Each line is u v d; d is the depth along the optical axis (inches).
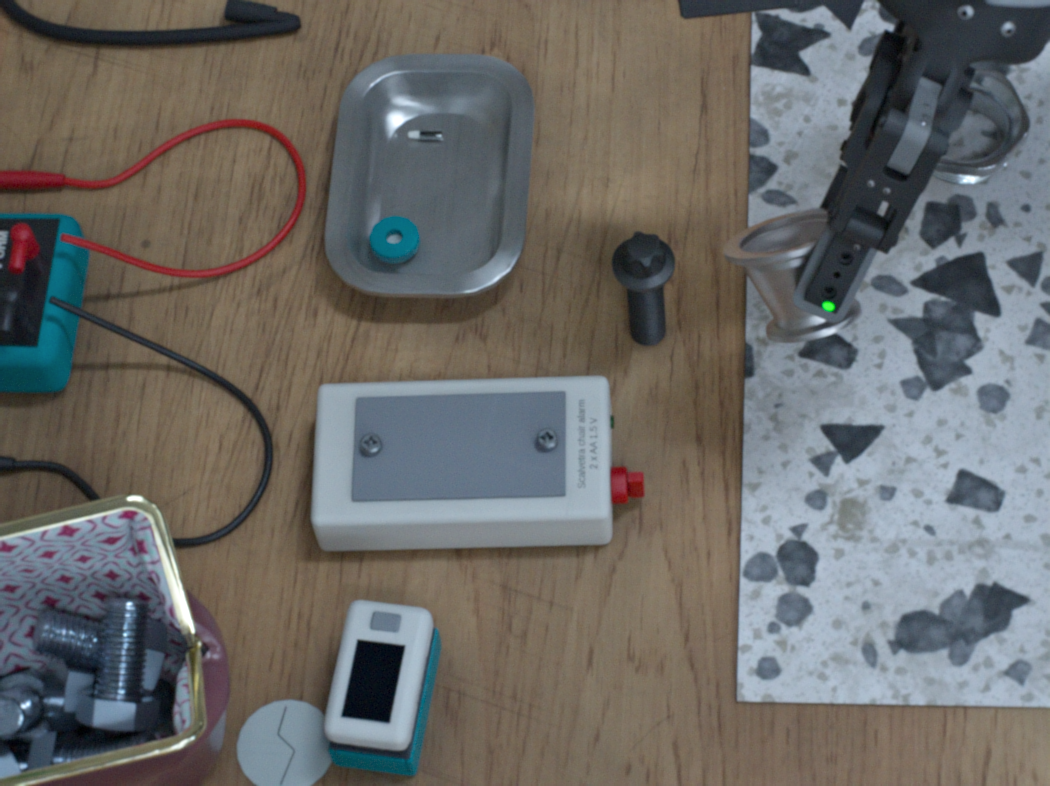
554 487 42.51
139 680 40.19
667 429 44.32
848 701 41.55
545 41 48.57
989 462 43.49
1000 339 44.64
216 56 48.96
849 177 39.13
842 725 41.43
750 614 42.43
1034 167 46.34
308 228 46.88
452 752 41.68
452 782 41.43
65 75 49.02
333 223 45.85
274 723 42.11
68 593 41.26
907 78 38.01
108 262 46.83
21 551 39.39
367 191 46.85
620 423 44.44
